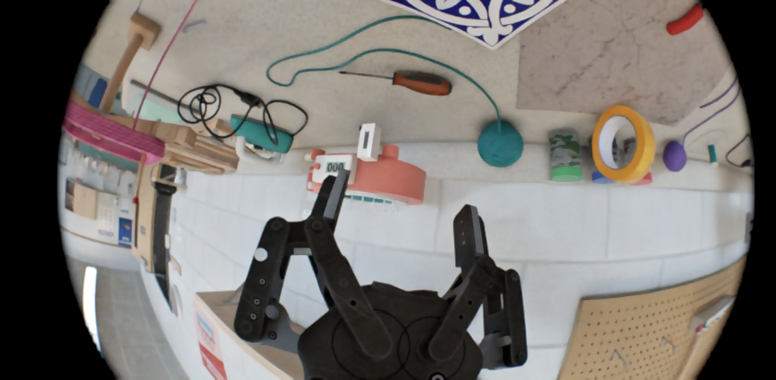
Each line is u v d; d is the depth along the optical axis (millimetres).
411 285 513
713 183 203
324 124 479
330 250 99
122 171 2020
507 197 480
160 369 750
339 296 83
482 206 495
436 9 169
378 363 74
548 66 217
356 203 605
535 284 419
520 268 439
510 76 257
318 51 242
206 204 960
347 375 67
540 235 438
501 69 248
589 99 249
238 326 62
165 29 133
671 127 213
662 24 77
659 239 309
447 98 338
